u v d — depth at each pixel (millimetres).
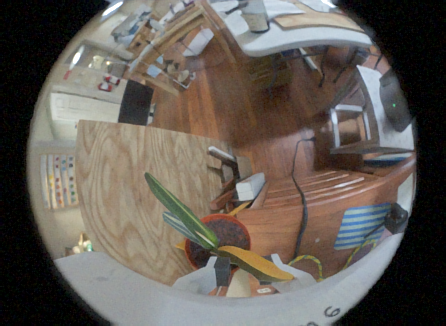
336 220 189
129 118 1412
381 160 332
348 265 138
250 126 1040
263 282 50
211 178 810
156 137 512
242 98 1061
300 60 751
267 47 266
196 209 632
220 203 578
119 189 329
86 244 497
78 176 203
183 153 643
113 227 269
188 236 123
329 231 195
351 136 616
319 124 759
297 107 837
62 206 511
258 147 1014
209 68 1229
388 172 145
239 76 1061
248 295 451
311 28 168
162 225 439
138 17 1137
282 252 250
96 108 1316
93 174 254
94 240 192
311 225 221
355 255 134
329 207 202
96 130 273
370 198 140
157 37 602
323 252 194
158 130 526
